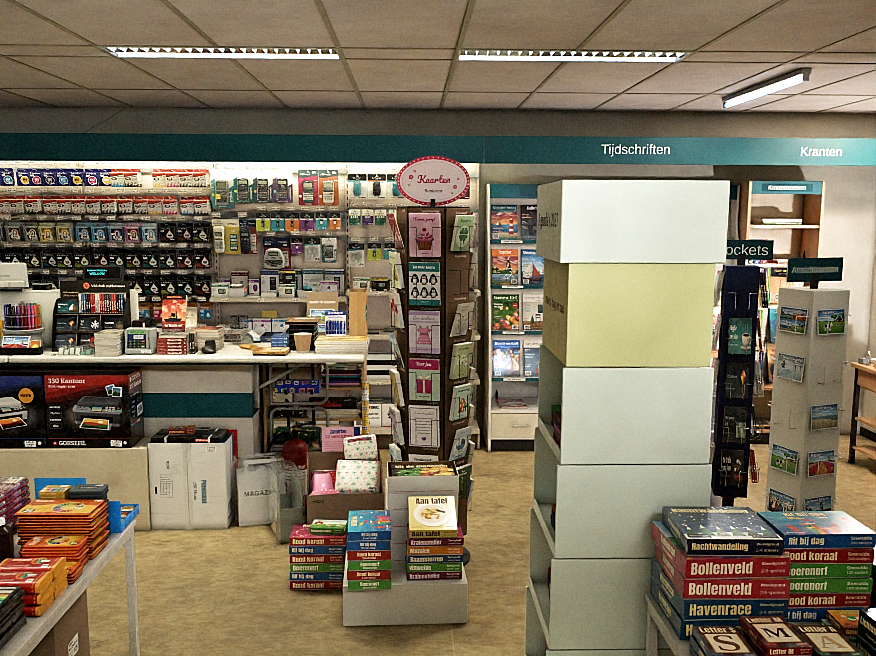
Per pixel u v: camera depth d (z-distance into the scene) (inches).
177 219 253.28
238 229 261.11
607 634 106.30
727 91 223.18
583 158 248.90
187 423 202.12
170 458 192.93
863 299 276.62
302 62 183.11
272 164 263.01
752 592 92.22
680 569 93.12
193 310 207.13
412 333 166.16
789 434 141.77
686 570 91.58
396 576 152.91
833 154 250.61
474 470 241.52
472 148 247.67
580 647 106.46
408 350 168.38
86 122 262.46
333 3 131.69
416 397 168.18
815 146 250.14
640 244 99.31
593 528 104.29
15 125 262.04
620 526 104.34
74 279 266.42
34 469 191.76
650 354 101.55
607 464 103.50
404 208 166.00
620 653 106.71
